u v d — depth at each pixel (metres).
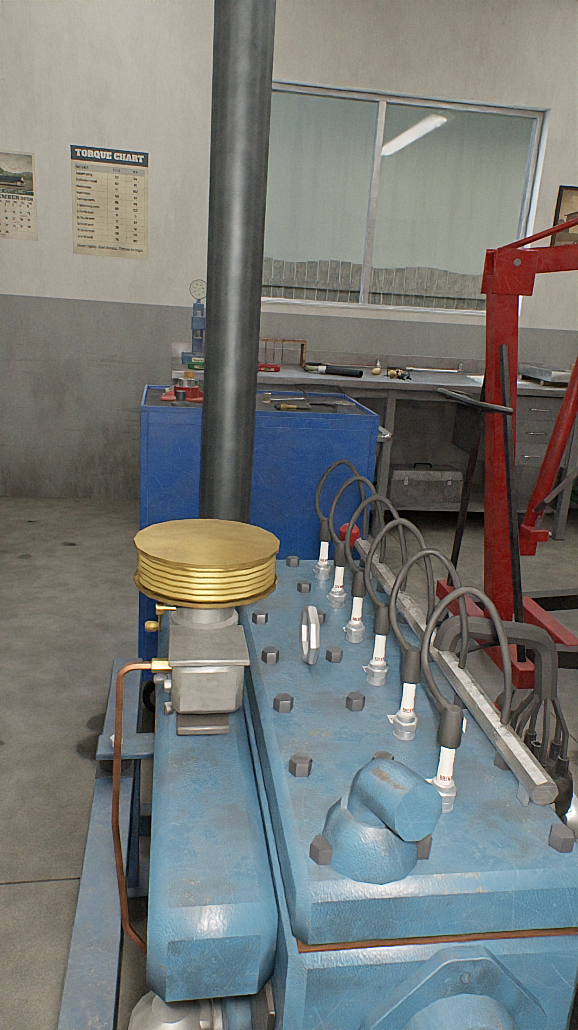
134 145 4.252
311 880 0.526
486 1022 0.535
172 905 0.574
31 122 4.146
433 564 3.995
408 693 0.690
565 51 4.460
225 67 1.473
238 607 0.983
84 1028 0.827
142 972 1.532
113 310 4.481
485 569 2.823
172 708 0.787
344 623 0.939
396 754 0.676
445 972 0.543
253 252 1.574
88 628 2.997
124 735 1.275
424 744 0.695
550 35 4.423
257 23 1.452
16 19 4.006
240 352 1.620
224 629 0.774
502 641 0.645
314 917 0.523
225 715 0.811
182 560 0.716
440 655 0.789
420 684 0.802
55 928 1.620
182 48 4.155
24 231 4.288
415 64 4.355
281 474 2.196
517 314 2.497
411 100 4.488
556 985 0.578
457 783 0.642
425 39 4.326
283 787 0.626
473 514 5.002
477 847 0.569
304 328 4.681
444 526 4.689
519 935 0.561
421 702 0.767
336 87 4.372
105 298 4.456
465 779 0.648
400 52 4.325
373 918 0.531
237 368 1.627
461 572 3.904
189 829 0.654
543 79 4.484
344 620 0.947
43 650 2.798
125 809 1.162
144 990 1.494
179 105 4.230
